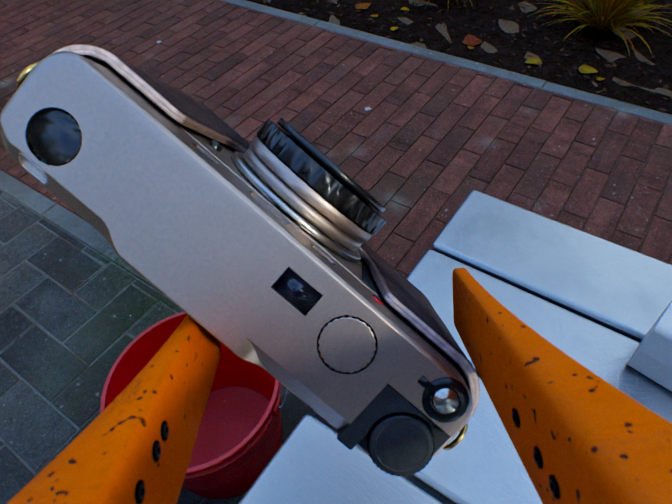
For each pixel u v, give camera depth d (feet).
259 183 0.436
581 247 1.192
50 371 3.733
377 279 0.469
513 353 0.316
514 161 4.996
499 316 0.358
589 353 1.012
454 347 0.429
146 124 0.368
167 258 0.381
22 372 3.740
